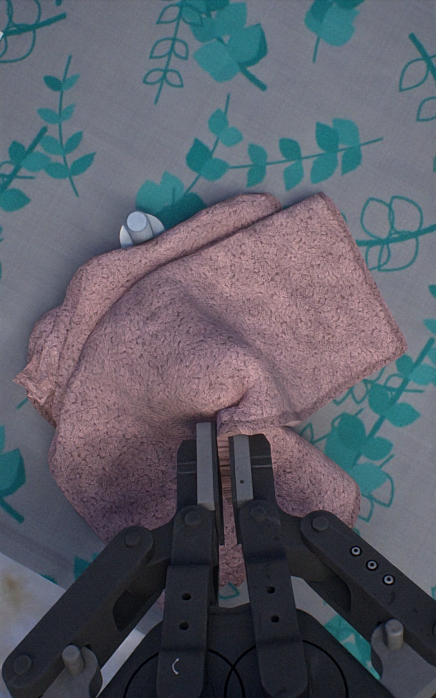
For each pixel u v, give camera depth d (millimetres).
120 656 399
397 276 415
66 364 376
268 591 258
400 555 403
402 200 418
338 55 425
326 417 409
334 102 423
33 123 421
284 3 427
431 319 413
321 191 407
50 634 256
